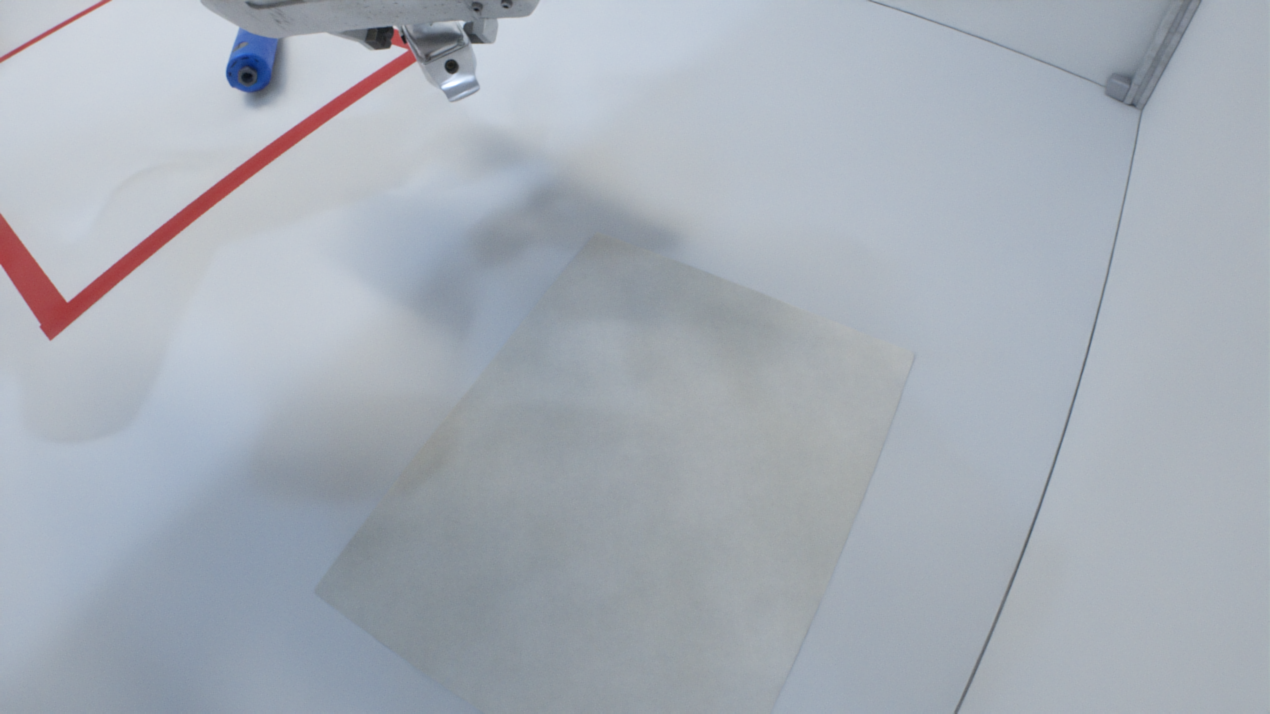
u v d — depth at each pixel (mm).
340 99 574
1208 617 129
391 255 446
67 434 369
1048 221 445
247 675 284
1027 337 383
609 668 285
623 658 288
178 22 736
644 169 487
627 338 394
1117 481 230
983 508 320
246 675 284
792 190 468
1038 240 433
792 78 559
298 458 355
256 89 578
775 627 292
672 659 286
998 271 416
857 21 626
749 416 360
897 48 593
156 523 332
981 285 409
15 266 471
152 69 661
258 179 511
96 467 354
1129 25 508
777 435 352
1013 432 345
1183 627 137
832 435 350
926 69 570
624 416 363
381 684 283
